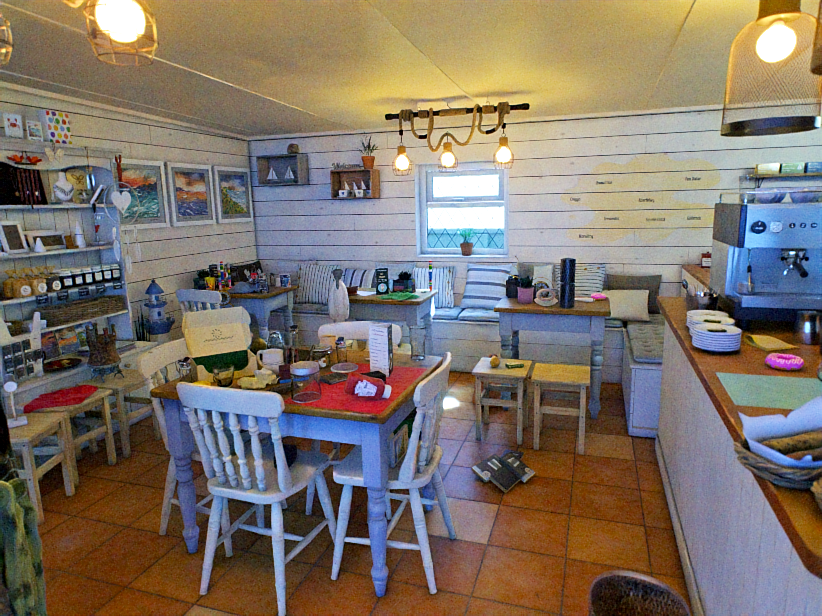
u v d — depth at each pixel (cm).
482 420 373.4
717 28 247.5
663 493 276.5
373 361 232.3
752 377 169.5
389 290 453.6
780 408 144.8
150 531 254.7
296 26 237.2
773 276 233.0
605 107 426.2
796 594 105.1
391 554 233.7
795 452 110.2
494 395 394.6
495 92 369.1
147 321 424.8
